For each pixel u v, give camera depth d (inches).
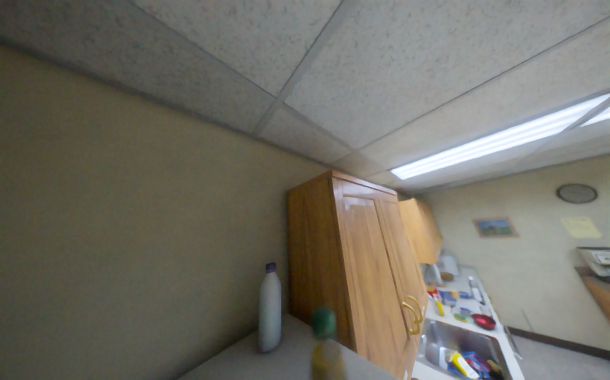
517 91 23.92
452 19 13.90
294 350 13.46
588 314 67.92
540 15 14.44
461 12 13.49
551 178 81.14
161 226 15.01
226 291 17.13
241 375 11.67
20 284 9.58
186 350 13.64
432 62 17.62
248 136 26.25
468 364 41.11
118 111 15.41
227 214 19.81
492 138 38.83
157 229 14.74
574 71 21.47
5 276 9.35
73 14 10.89
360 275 18.04
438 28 14.45
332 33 13.71
